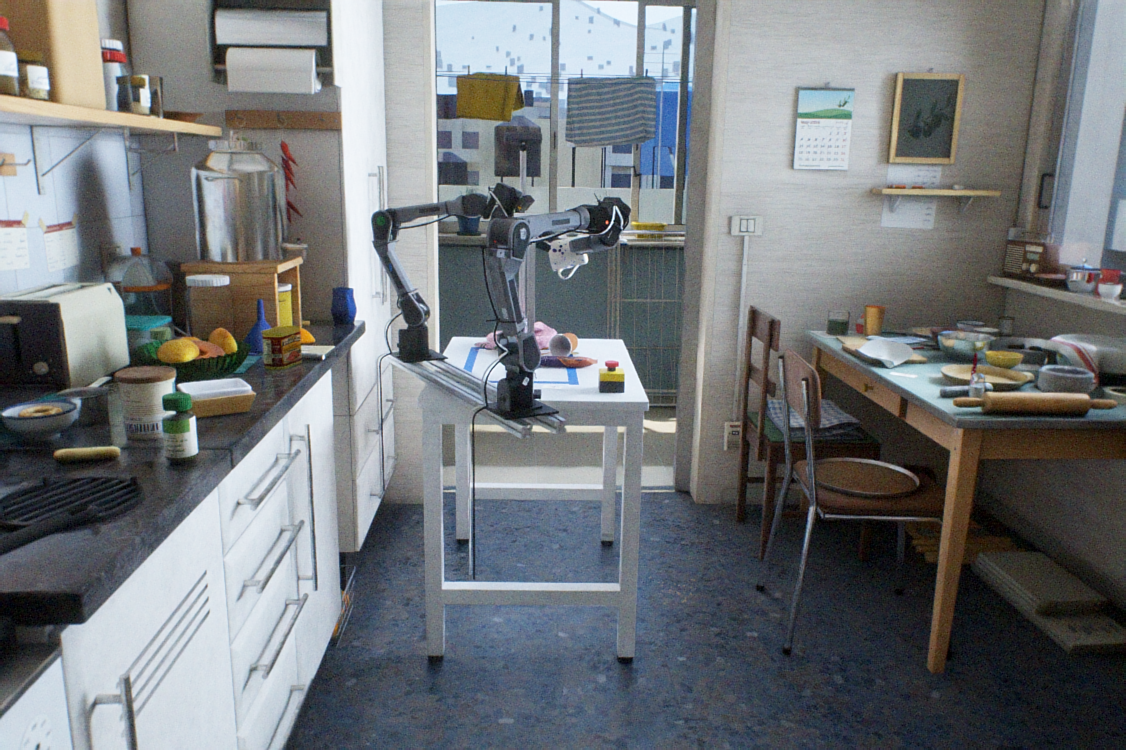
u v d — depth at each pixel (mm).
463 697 2314
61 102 1676
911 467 2705
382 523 3441
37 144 1969
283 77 2370
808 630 2688
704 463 3666
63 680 956
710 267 3477
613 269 5100
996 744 2161
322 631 2179
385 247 2554
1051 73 3266
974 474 2331
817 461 2757
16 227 1898
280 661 1801
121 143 2397
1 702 825
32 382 1684
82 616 940
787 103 3345
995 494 3630
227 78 2470
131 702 1012
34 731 884
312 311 2639
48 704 911
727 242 3457
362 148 2799
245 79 2367
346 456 2748
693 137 3495
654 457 4301
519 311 1990
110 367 1864
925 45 3319
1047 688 2404
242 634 1558
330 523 2264
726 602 2855
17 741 855
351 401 2709
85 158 2199
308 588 2030
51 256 2041
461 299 5303
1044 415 2289
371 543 3255
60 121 1756
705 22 3398
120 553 1031
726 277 3489
